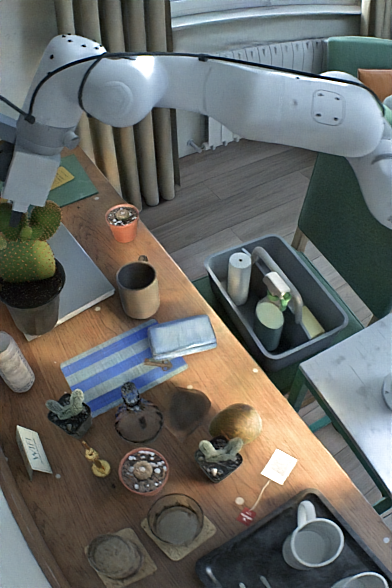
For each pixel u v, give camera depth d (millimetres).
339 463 1477
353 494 708
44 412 827
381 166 510
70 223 1162
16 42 1548
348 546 641
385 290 1112
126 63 450
